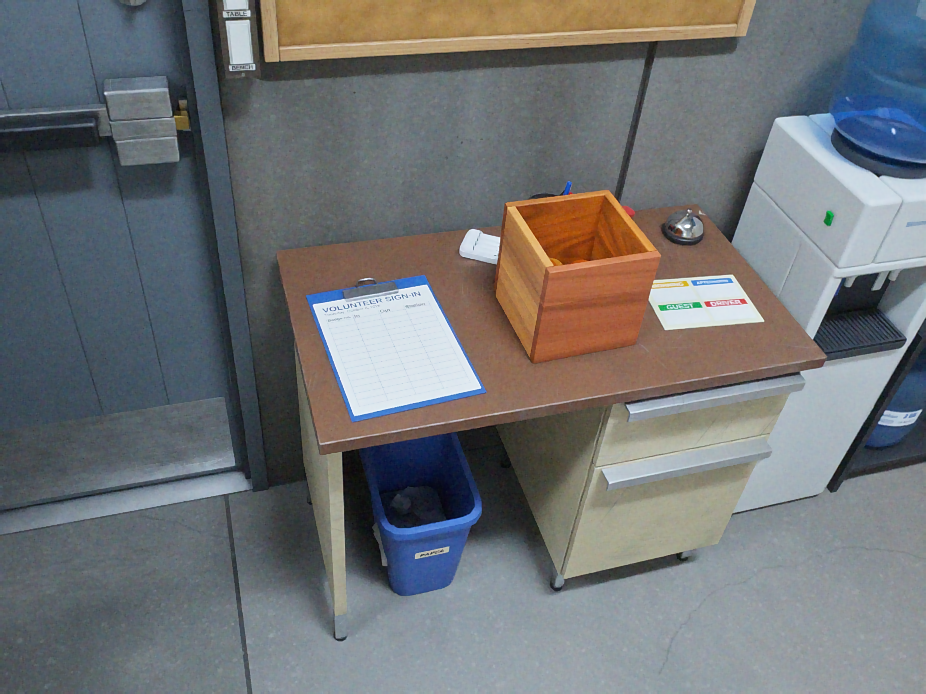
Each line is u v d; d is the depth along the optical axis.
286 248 1.683
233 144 1.503
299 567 1.987
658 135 1.761
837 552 2.135
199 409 1.986
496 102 1.599
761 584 2.050
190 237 1.673
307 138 1.536
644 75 1.668
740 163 1.879
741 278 1.703
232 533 2.040
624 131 1.730
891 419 2.196
